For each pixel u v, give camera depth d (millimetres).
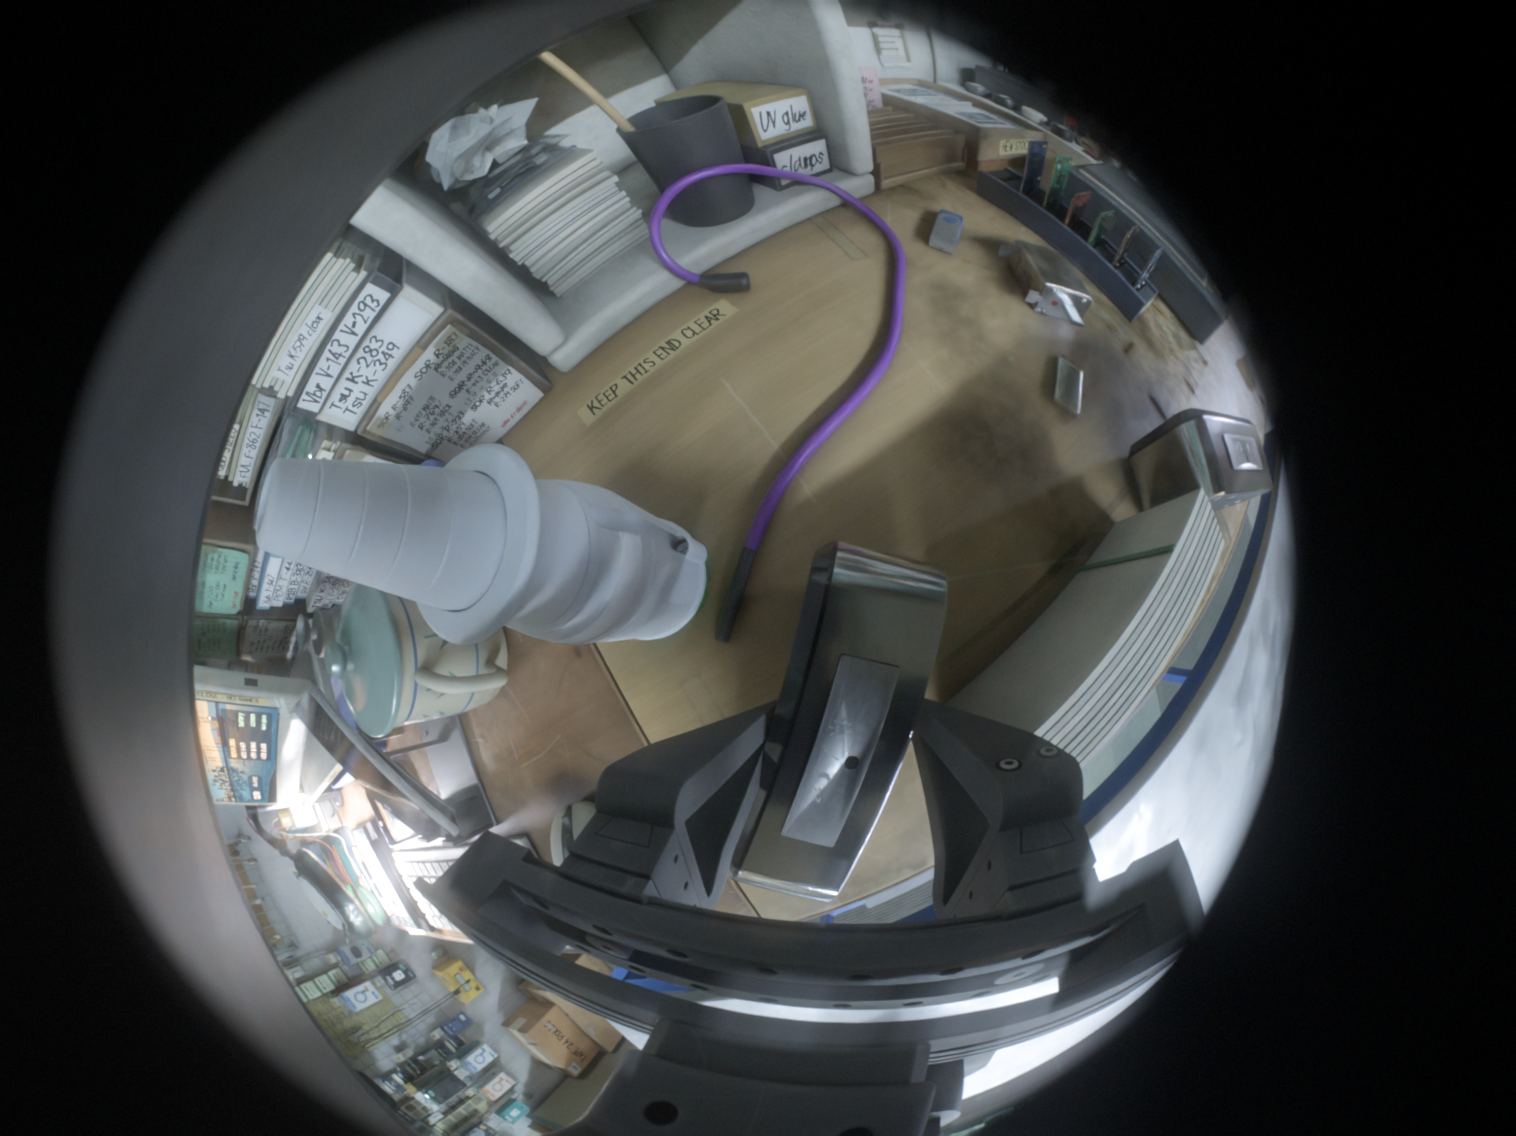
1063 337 117
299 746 252
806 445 178
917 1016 117
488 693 232
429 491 62
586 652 227
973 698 131
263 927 316
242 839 426
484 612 78
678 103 103
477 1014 637
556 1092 465
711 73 99
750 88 92
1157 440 68
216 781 176
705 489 205
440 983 653
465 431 239
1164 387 75
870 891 153
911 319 161
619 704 217
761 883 109
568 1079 549
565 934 64
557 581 92
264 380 110
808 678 109
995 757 53
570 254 196
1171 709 95
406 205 84
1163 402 78
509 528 76
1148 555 67
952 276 147
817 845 103
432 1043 417
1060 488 129
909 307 161
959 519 154
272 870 481
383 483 54
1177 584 51
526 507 75
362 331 128
